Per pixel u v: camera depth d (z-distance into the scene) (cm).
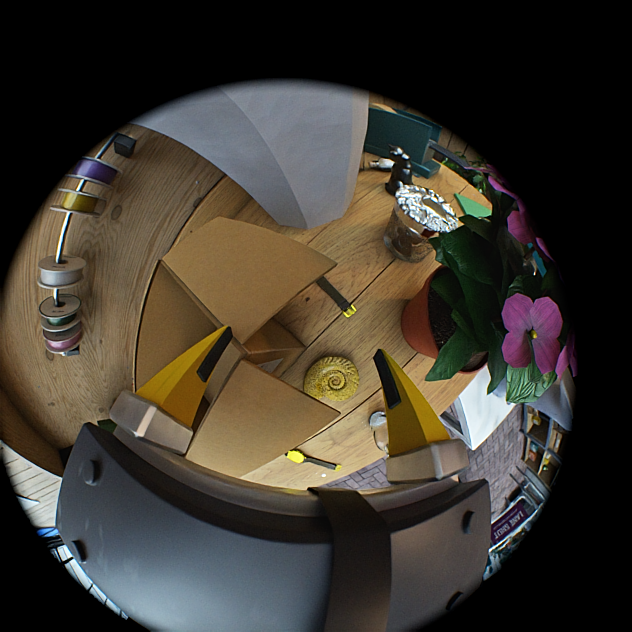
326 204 13.1
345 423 24.4
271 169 6.4
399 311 17.6
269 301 8.2
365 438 23.3
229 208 20.8
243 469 16.8
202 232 10.5
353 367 20.9
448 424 32.3
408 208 6.3
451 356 7.3
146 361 19.5
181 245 10.4
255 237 9.4
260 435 11.8
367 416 22.6
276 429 11.5
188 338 25.5
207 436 11.3
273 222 21.3
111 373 29.2
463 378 13.9
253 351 8.7
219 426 10.6
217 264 9.1
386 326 19.0
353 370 21.0
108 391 30.9
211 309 8.4
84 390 20.3
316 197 11.5
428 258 12.7
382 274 17.2
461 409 21.0
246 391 8.8
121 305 21.1
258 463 15.7
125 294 20.3
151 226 13.5
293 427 11.6
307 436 12.9
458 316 5.3
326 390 23.2
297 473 30.8
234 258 9.1
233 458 14.3
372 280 18.2
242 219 23.4
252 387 8.7
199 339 28.6
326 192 10.5
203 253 9.6
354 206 14.8
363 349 21.1
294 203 12.6
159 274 12.0
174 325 20.3
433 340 9.2
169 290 15.0
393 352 19.3
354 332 21.2
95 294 12.9
